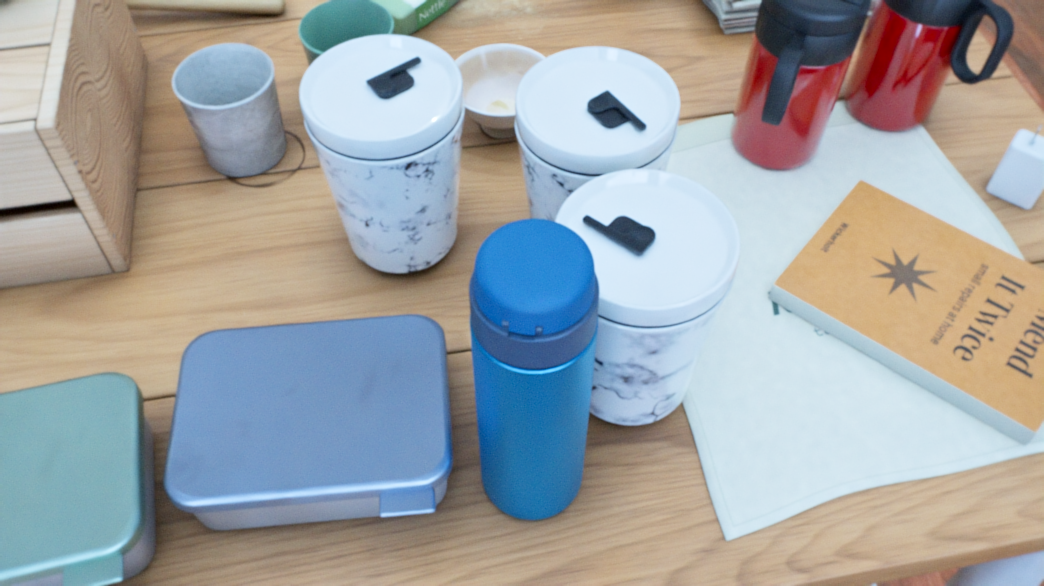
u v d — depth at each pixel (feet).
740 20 2.935
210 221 2.486
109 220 2.275
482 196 2.541
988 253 2.333
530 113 2.016
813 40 2.236
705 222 1.818
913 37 2.433
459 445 2.078
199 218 2.492
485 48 2.671
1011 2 7.331
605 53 2.109
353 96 2.048
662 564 1.911
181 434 1.879
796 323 2.278
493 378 1.566
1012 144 2.421
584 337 1.499
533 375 1.515
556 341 1.454
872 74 2.581
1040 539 1.956
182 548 1.932
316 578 1.893
